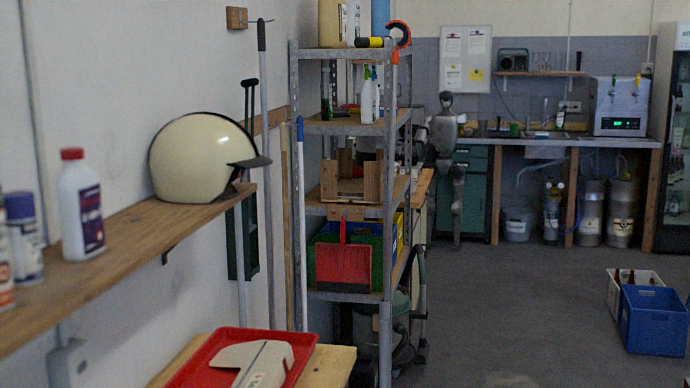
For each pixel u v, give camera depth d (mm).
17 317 993
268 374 1718
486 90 6143
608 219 5775
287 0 2874
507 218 5901
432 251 5692
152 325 1795
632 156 6033
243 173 2250
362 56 2832
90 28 1464
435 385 3516
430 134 6350
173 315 1916
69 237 1226
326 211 3018
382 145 3854
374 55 2822
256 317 2634
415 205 3804
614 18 5810
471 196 5794
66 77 1387
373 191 3004
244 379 1718
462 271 5205
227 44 2234
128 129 1636
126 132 1627
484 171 5730
